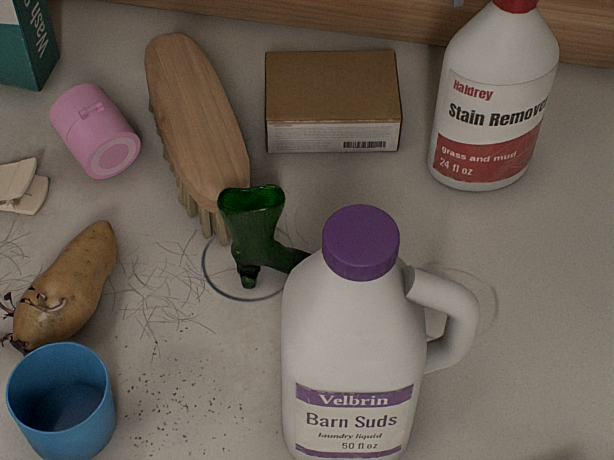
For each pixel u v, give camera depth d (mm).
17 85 956
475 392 775
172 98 864
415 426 757
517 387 778
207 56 988
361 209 596
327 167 906
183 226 865
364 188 892
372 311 604
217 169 818
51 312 763
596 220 874
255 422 758
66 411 757
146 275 835
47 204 878
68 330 775
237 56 988
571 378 783
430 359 689
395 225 589
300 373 632
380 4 970
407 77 974
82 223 866
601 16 934
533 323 812
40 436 691
